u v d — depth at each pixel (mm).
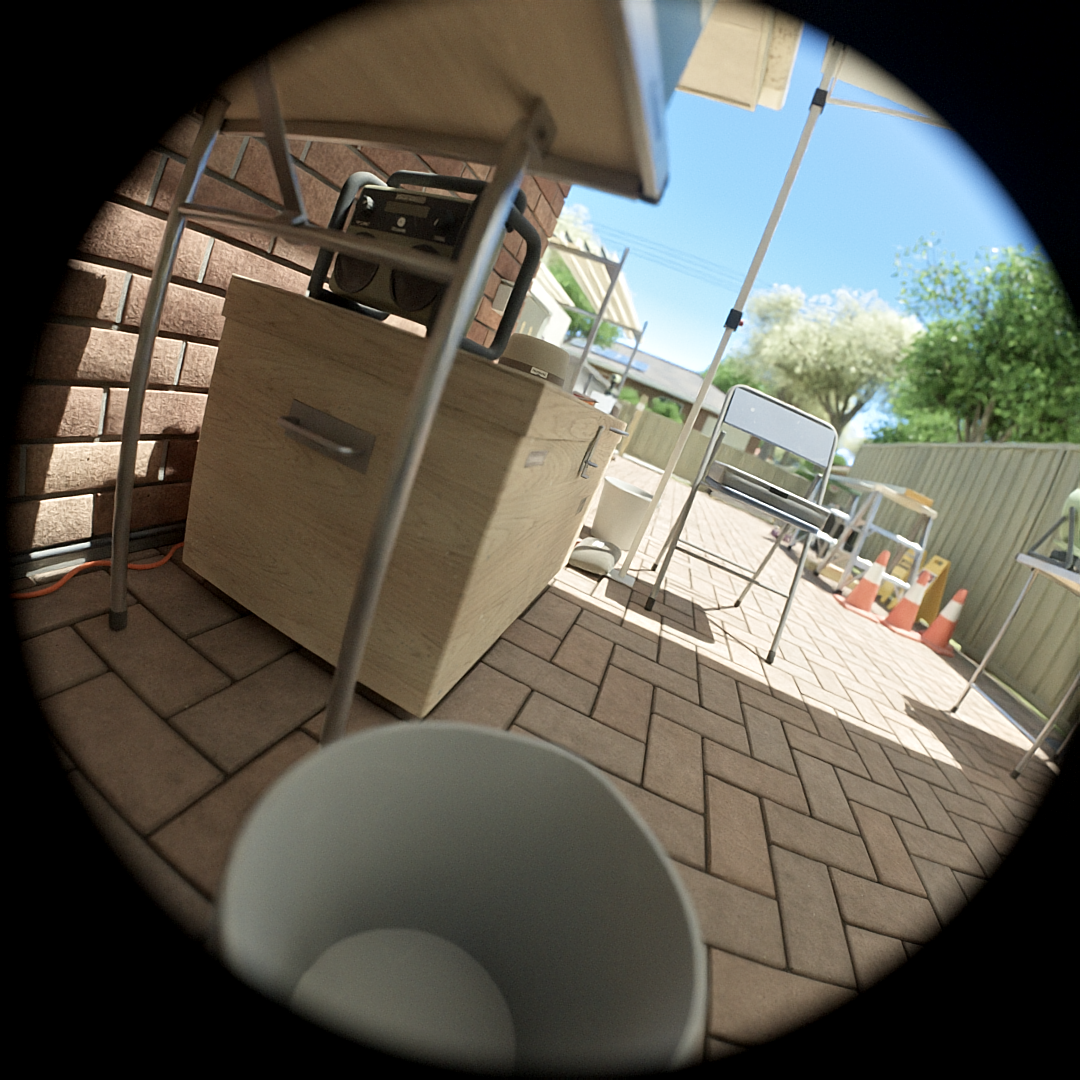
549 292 5189
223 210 382
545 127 300
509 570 723
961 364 8122
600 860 315
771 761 887
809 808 777
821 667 1563
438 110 338
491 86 283
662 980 223
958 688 2049
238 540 632
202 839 361
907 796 916
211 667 566
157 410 649
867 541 5619
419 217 587
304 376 560
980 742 1405
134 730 423
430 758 328
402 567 568
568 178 364
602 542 1689
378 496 560
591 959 286
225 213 379
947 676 2195
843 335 18789
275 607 634
